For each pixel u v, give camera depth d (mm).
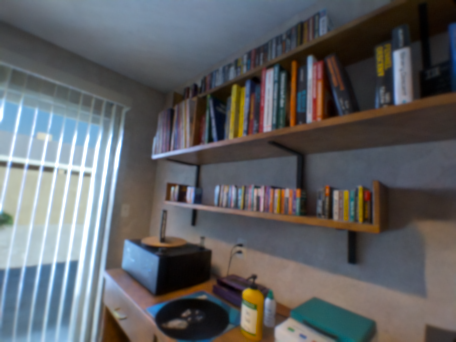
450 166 669
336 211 740
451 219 651
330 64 696
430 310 653
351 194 706
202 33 1379
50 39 1538
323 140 783
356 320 642
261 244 1140
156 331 747
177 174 1852
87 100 1730
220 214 1399
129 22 1332
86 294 1619
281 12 1180
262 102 879
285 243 1041
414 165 734
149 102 2123
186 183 1733
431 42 743
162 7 1207
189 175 1718
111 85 1868
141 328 849
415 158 734
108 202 1818
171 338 693
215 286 1032
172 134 1336
